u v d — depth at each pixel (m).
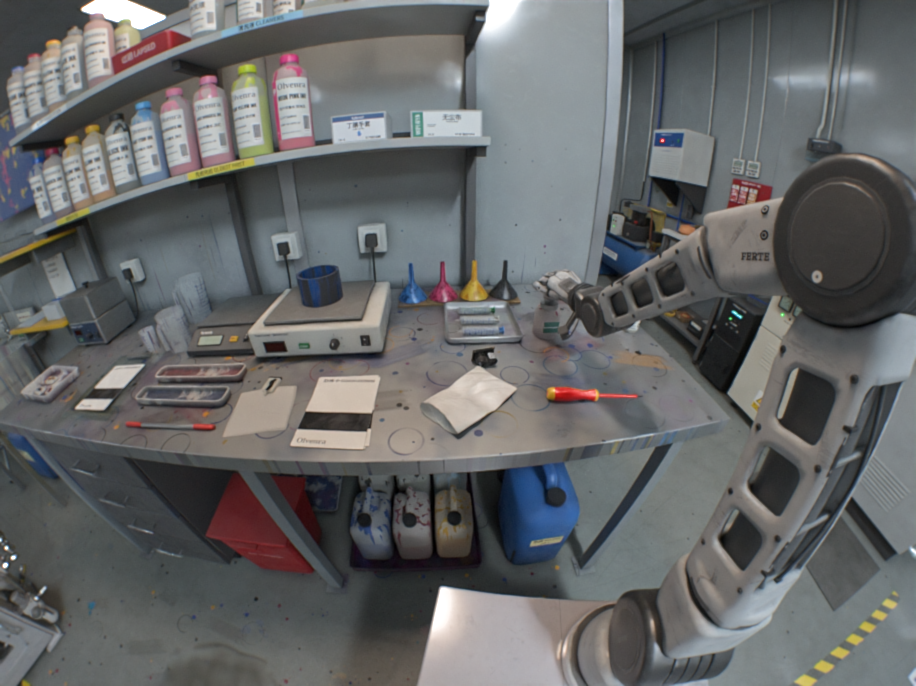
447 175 0.897
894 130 0.573
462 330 0.810
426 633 0.846
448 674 0.375
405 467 0.486
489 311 0.883
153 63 0.447
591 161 0.877
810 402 0.143
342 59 0.696
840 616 0.500
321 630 0.833
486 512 1.257
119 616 0.685
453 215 0.964
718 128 1.852
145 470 0.657
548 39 0.680
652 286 0.347
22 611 0.420
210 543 0.866
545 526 0.861
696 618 0.189
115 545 0.934
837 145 0.904
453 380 0.646
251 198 0.885
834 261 0.111
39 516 0.906
